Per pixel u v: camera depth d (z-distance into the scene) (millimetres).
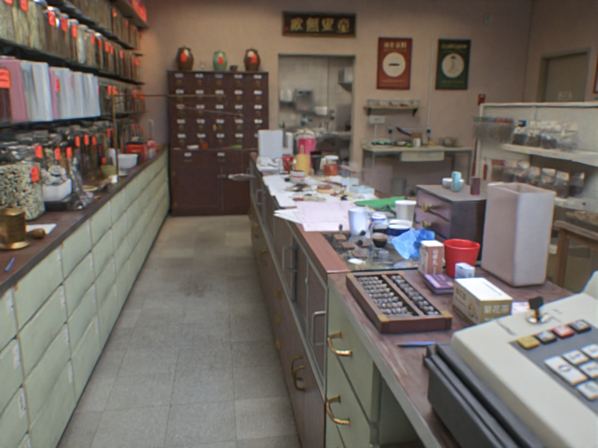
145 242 4326
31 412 1690
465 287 1099
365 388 1074
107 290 2854
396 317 1049
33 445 1701
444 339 1017
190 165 6303
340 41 6743
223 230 5760
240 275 4244
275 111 6807
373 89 6949
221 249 5003
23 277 1655
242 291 3880
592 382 578
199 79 6281
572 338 676
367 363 1054
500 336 722
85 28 3708
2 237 1791
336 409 1362
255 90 6414
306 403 1855
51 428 1880
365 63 6856
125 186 3477
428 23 6873
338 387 1330
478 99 7211
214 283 4050
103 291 2758
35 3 2750
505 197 1323
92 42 3747
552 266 3760
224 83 6337
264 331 3197
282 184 2989
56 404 1943
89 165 3712
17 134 2572
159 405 2405
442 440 710
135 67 5712
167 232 5656
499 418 601
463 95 7166
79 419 2295
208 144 6467
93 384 2582
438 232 1566
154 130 6618
